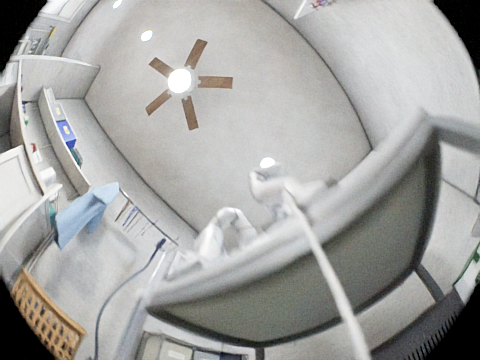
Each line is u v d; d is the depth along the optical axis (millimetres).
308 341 693
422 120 161
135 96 1605
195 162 1917
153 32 1286
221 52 1455
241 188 2031
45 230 443
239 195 2066
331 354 470
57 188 449
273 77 1560
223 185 2019
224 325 434
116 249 1068
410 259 350
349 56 1021
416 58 356
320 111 1676
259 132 1788
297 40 1366
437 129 124
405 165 163
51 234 533
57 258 484
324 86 1563
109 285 771
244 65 1515
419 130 161
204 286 276
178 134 1796
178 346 584
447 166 507
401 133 193
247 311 371
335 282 89
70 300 371
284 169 693
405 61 477
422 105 571
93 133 1517
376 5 292
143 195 1836
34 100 520
